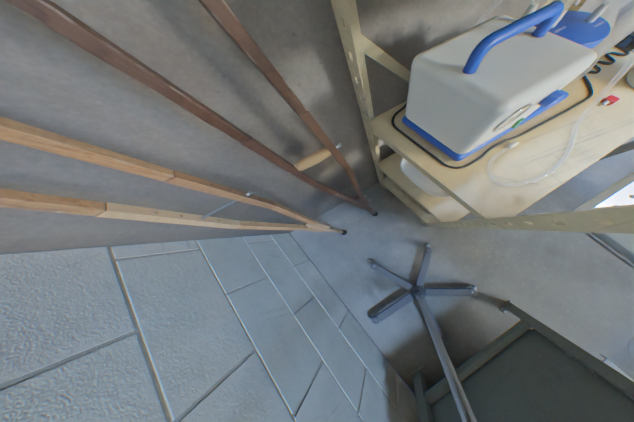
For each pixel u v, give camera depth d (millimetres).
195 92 261
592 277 986
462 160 440
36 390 249
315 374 578
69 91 200
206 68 245
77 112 217
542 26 268
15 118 196
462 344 927
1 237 292
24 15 152
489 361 780
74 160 255
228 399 384
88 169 274
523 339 786
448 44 291
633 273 979
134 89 225
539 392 594
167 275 475
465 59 277
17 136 173
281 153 474
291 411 453
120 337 341
